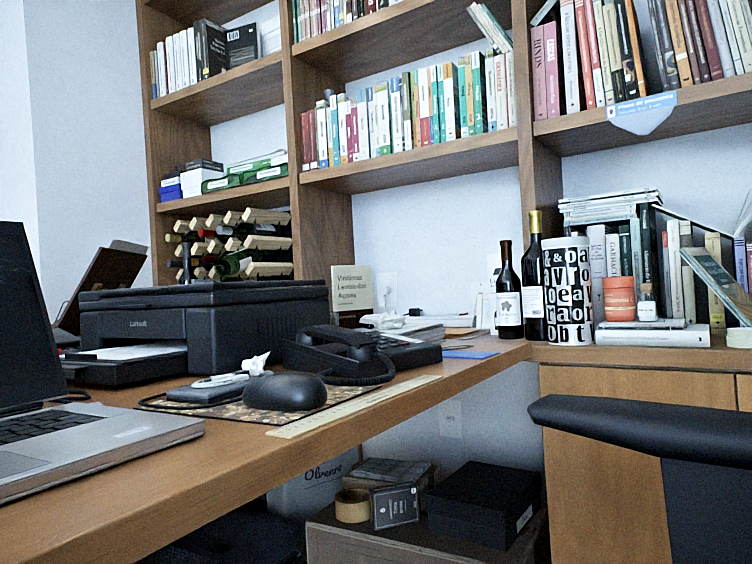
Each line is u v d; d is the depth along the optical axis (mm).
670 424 485
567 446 1078
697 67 1083
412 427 1788
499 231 1604
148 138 2068
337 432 512
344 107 1577
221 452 441
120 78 2017
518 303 1223
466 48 1652
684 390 964
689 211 1334
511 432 1597
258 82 1859
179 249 2096
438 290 1722
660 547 993
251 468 415
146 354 842
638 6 1390
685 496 495
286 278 2078
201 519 373
